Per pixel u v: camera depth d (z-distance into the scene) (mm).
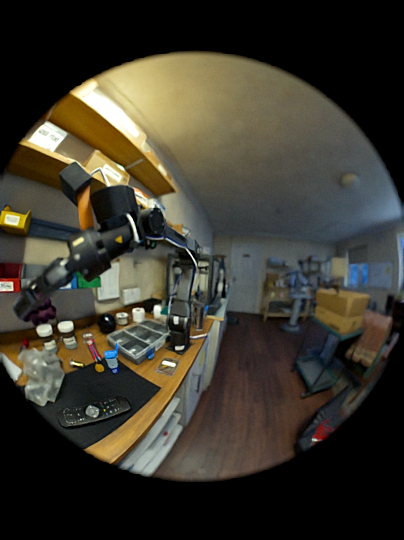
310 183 819
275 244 3014
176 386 222
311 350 1015
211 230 3300
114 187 116
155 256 1023
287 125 293
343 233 1496
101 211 120
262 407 457
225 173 1147
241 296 3300
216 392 753
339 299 456
